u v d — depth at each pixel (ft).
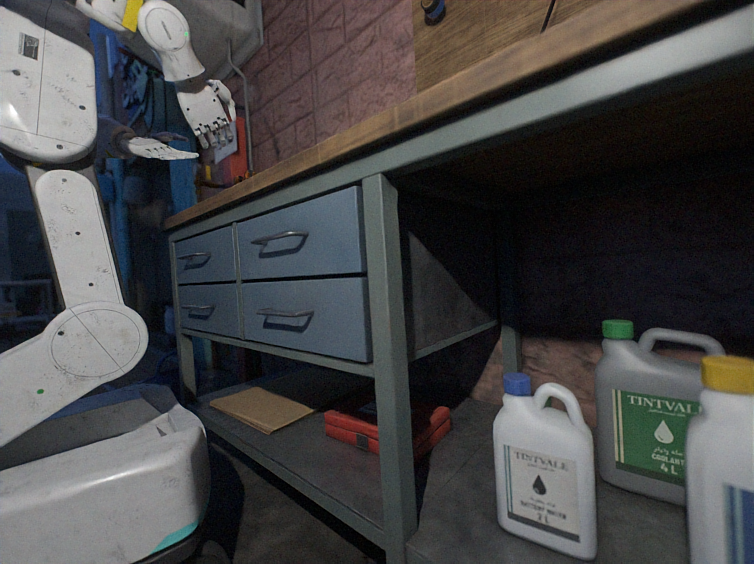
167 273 13.854
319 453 2.505
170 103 6.995
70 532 1.505
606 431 1.935
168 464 1.731
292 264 2.130
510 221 2.919
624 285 2.529
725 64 0.840
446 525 1.730
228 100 2.396
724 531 1.084
